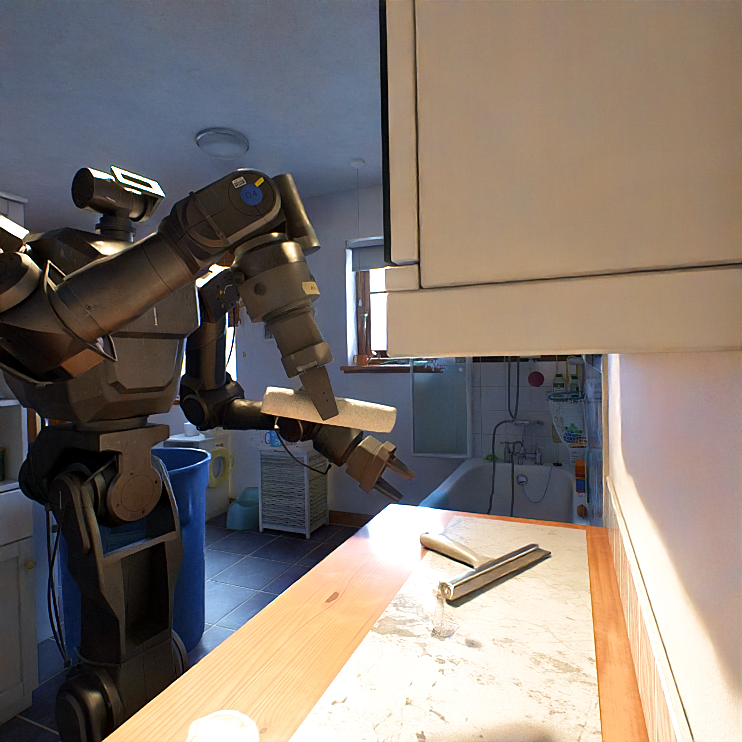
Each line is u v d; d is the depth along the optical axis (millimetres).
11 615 1583
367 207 3303
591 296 201
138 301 500
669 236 190
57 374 516
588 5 199
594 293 201
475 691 477
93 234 736
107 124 2364
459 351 224
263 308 530
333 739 420
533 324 211
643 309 194
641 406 498
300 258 550
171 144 2595
